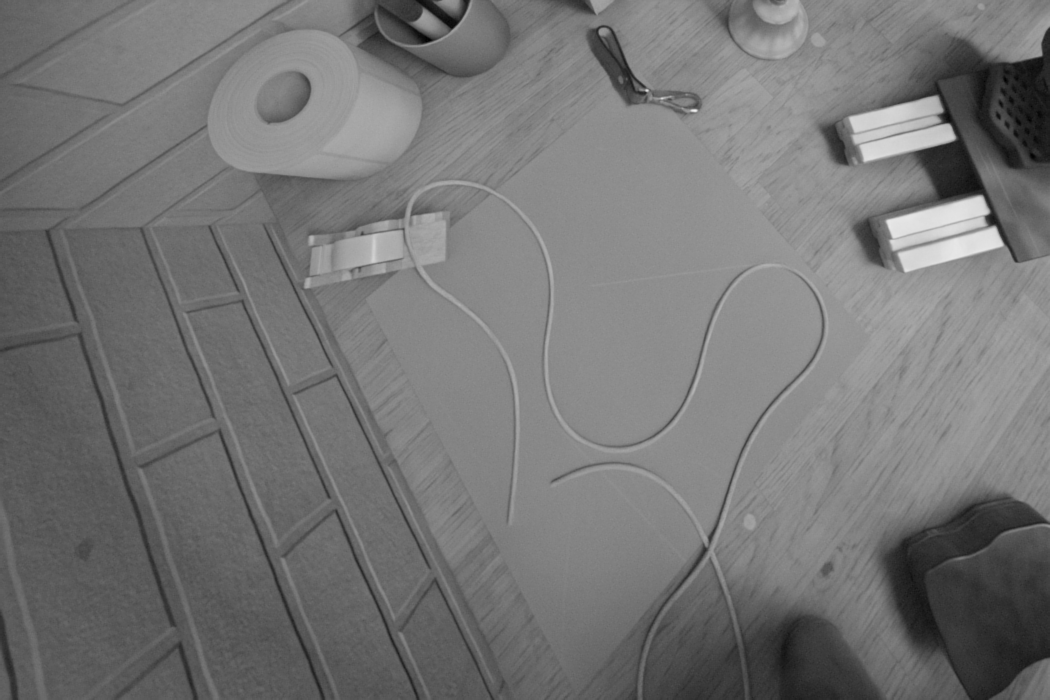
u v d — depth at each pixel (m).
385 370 0.382
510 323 0.394
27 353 0.339
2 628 0.257
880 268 0.410
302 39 0.388
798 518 0.347
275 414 0.456
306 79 0.399
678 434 0.365
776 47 0.475
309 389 0.504
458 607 0.478
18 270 0.367
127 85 0.359
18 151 0.339
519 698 0.312
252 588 0.355
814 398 0.374
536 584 0.333
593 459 0.359
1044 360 0.384
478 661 0.458
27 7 0.284
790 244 0.418
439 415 0.370
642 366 0.382
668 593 0.332
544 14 0.504
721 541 0.342
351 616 0.396
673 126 0.457
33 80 0.314
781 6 0.441
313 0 0.418
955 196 0.426
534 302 0.400
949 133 0.415
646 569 0.336
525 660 0.319
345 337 0.391
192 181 0.472
